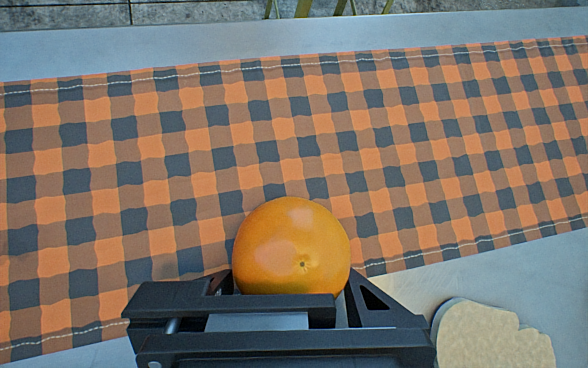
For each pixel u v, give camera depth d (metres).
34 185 0.170
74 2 1.104
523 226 0.223
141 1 1.152
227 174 0.191
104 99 0.187
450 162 0.223
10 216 0.165
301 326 0.102
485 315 0.195
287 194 0.196
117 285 0.168
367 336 0.095
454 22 0.251
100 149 0.181
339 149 0.208
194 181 0.186
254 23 0.217
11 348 0.154
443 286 0.204
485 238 0.215
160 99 0.192
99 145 0.181
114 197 0.176
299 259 0.136
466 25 0.253
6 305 0.158
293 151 0.202
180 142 0.190
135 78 0.193
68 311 0.162
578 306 0.220
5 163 0.170
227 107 0.200
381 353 0.093
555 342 0.211
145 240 0.175
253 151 0.197
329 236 0.144
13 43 0.185
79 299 0.164
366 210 0.203
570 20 0.277
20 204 0.167
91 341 0.161
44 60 0.186
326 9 1.297
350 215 0.201
